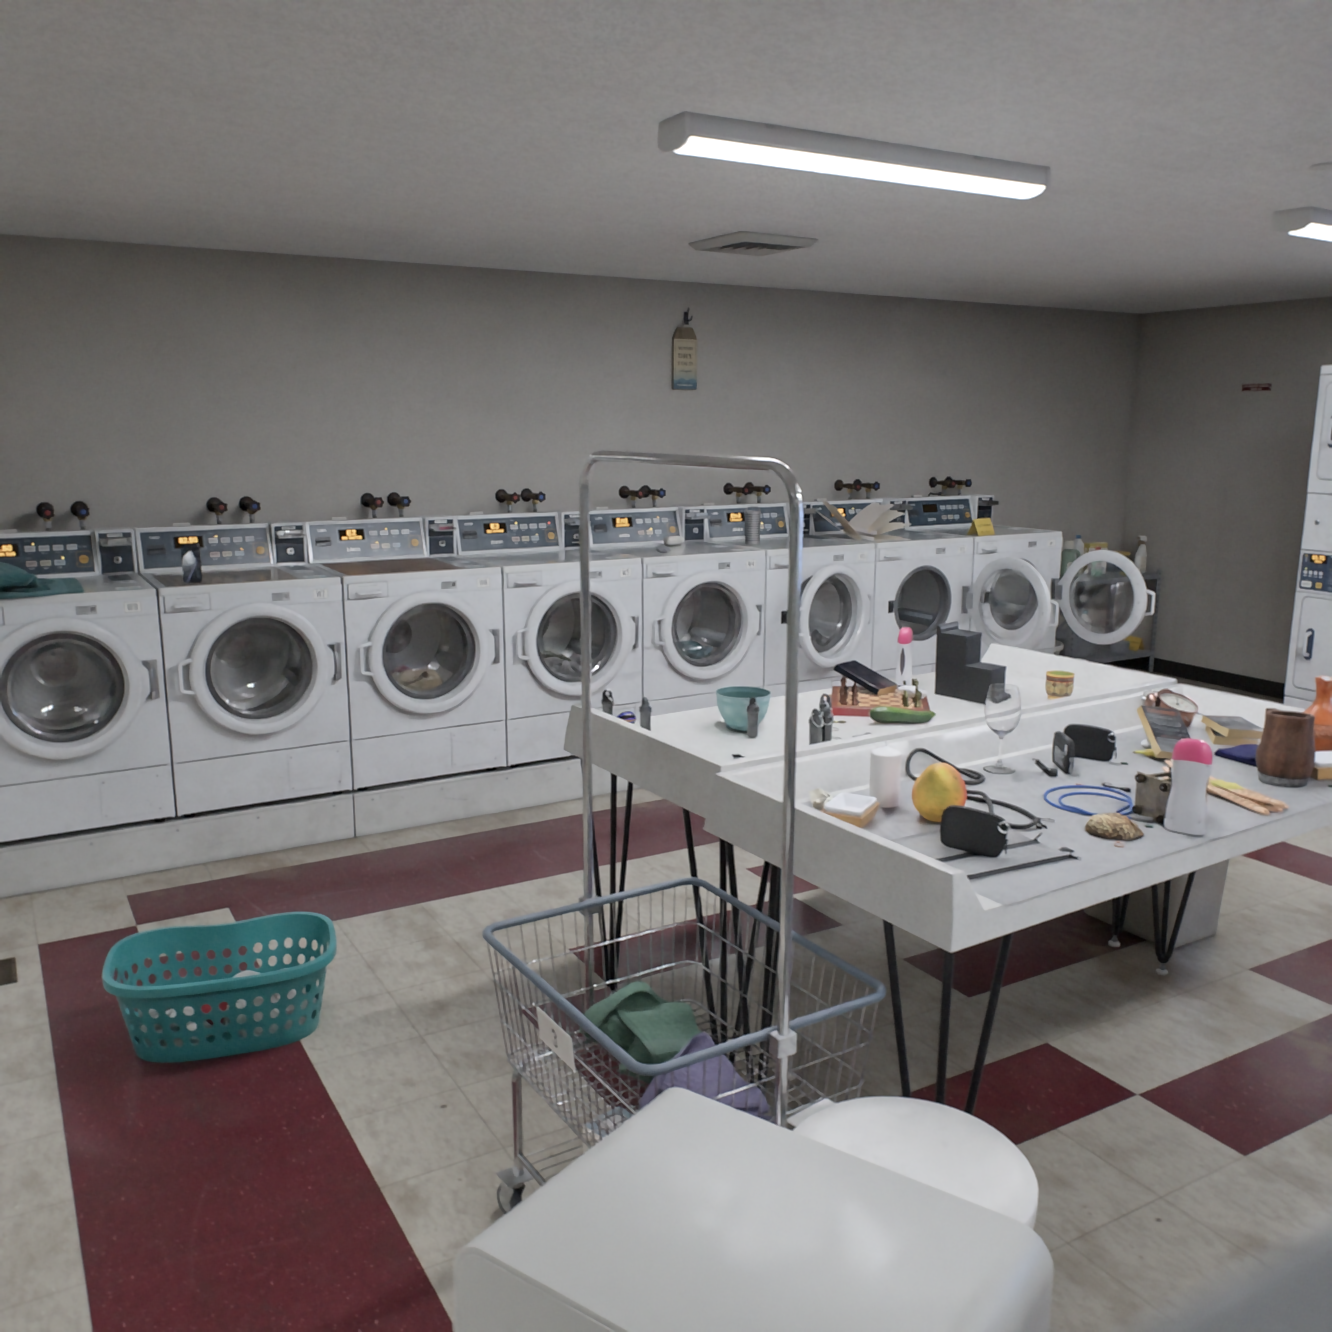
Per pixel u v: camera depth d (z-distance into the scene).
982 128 3.001
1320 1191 2.695
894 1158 1.903
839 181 3.668
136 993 3.113
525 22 2.210
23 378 4.868
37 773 4.300
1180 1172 2.762
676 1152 1.389
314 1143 2.866
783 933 2.005
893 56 2.411
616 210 4.181
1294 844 4.910
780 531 6.451
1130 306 7.615
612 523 5.955
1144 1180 2.733
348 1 2.101
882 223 4.444
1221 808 2.742
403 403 5.674
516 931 4.058
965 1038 3.360
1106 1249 2.505
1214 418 7.707
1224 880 3.993
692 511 6.132
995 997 2.303
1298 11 2.142
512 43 2.333
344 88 2.652
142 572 4.856
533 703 5.260
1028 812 2.675
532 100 2.748
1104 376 8.045
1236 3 2.101
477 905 4.275
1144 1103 3.041
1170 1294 2.376
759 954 3.887
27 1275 2.422
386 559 5.355
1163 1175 2.751
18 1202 2.647
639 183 3.705
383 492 5.702
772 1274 1.190
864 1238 1.243
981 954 3.890
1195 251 5.155
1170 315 7.910
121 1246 2.507
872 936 4.024
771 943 2.690
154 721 4.471
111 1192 2.682
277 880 4.503
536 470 6.080
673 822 5.163
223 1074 3.167
